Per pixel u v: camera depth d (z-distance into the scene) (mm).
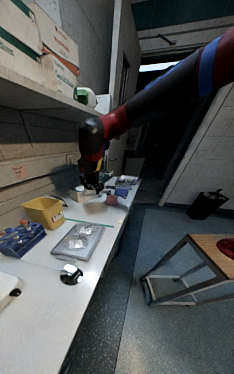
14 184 661
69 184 1084
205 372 743
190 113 3032
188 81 283
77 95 570
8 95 383
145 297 1094
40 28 330
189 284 1198
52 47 371
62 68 415
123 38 883
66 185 1060
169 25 1143
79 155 1067
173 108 343
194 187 2166
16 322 265
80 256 392
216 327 923
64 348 233
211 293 1129
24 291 319
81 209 698
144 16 1141
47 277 352
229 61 242
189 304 940
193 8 1060
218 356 798
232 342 855
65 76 437
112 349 820
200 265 916
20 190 706
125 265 1371
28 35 300
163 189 3475
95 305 1036
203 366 762
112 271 1306
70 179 1114
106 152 1382
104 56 1020
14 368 212
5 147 565
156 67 2455
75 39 719
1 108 505
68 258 390
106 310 1007
